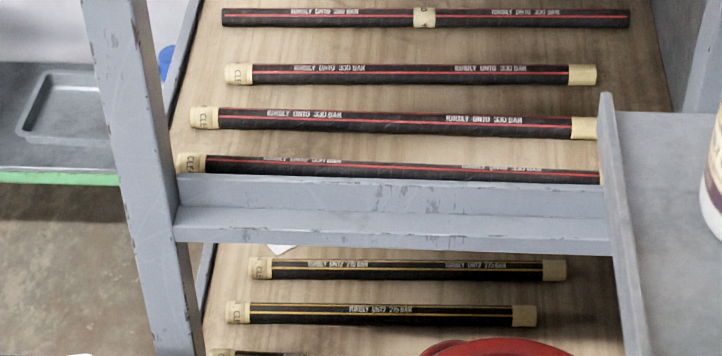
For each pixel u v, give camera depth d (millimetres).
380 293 1298
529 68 1108
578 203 980
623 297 591
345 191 987
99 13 845
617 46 1162
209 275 1325
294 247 1352
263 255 1344
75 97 2299
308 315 1254
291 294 1299
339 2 1227
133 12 844
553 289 1298
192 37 1193
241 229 992
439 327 1261
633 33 1178
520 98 1105
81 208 2517
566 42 1169
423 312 1250
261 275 1304
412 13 1180
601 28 1185
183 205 1012
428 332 1256
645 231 622
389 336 1253
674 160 662
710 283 594
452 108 1096
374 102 1105
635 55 1151
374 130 1064
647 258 607
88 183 2173
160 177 954
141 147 932
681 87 1057
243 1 1232
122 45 863
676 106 1076
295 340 1251
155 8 2317
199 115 1068
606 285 1301
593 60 1146
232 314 1255
